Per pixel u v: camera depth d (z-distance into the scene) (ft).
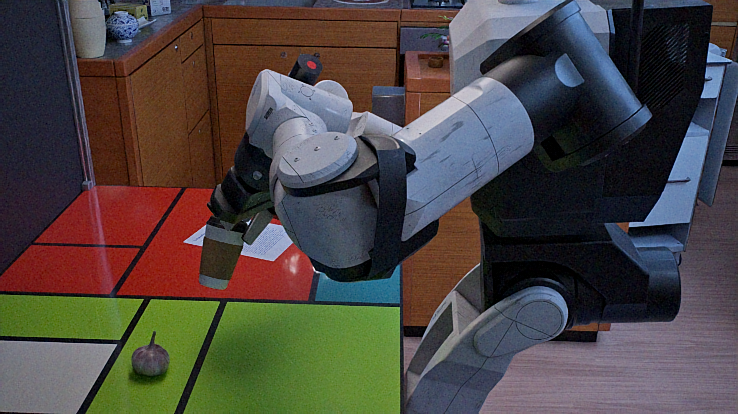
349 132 4.183
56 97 5.249
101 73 7.538
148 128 8.299
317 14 10.546
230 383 3.615
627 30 2.810
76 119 5.544
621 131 2.342
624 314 3.500
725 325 8.733
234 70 10.930
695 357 8.145
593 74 2.350
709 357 8.149
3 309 4.183
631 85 2.765
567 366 7.960
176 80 9.353
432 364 3.672
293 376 3.673
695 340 8.442
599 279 3.392
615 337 8.472
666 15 2.778
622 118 2.353
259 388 3.584
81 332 3.989
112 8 9.495
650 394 7.553
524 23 2.775
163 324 4.071
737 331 8.622
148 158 8.326
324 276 4.578
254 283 4.488
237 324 4.083
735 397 7.531
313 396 3.536
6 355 3.792
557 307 3.374
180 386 3.588
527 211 3.135
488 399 7.442
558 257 3.358
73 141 5.552
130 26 8.345
